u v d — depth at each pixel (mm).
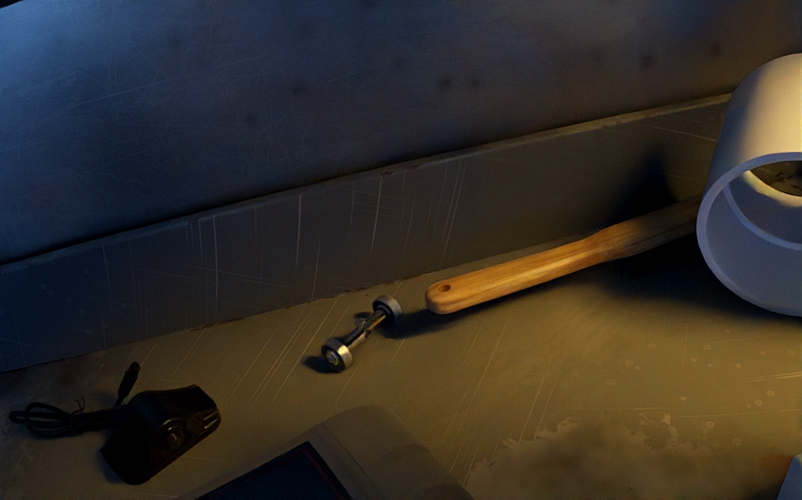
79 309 427
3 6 350
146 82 394
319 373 384
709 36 445
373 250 446
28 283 410
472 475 293
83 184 419
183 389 372
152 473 323
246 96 412
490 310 409
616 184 454
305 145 436
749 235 377
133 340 448
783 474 246
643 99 462
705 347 334
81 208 427
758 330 334
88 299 425
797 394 285
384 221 436
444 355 378
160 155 420
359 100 427
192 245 419
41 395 408
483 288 369
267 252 432
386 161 452
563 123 461
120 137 408
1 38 358
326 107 425
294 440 288
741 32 447
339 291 457
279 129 427
